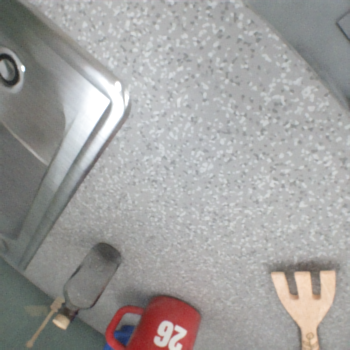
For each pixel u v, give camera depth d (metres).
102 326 0.490
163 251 0.268
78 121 0.208
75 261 0.356
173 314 0.294
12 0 0.163
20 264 0.450
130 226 0.264
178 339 0.273
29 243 0.378
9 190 0.455
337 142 0.149
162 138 0.192
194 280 0.280
